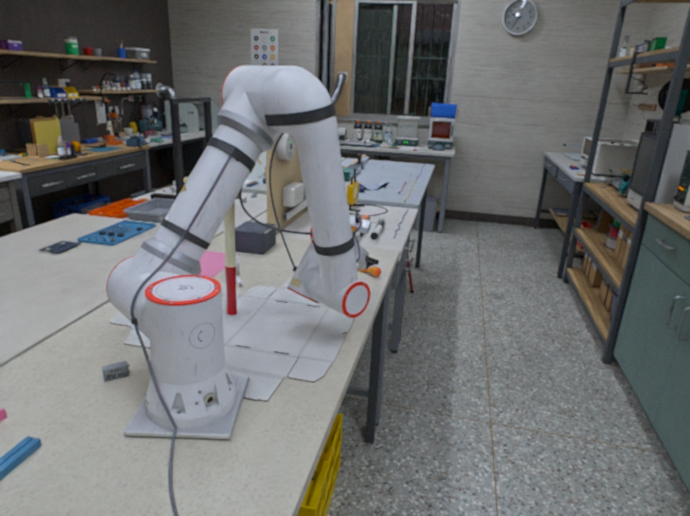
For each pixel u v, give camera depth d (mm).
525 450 1922
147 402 807
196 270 892
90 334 1080
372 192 2588
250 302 1259
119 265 898
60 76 3918
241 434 798
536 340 2767
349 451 1878
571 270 3517
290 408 866
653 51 2373
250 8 4994
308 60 5025
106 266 1459
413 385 2306
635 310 2272
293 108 827
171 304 730
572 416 2135
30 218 3011
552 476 1799
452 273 3700
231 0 5012
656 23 4074
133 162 3906
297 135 850
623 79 4443
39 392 880
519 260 4042
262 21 5007
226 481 704
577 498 1706
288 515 654
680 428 1745
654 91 3943
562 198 4884
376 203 2420
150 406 798
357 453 1869
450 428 2027
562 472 1820
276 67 871
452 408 2154
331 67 5018
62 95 3643
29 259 1487
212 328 776
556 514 1638
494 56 4624
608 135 4614
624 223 2492
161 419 786
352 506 1635
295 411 859
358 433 1976
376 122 5054
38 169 3013
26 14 3557
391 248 1789
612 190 3129
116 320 1139
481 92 4748
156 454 748
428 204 4621
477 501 1676
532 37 4503
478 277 3645
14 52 3163
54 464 721
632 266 2371
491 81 4697
